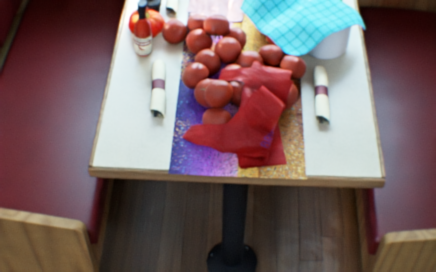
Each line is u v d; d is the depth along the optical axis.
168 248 2.342
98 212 1.924
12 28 2.592
